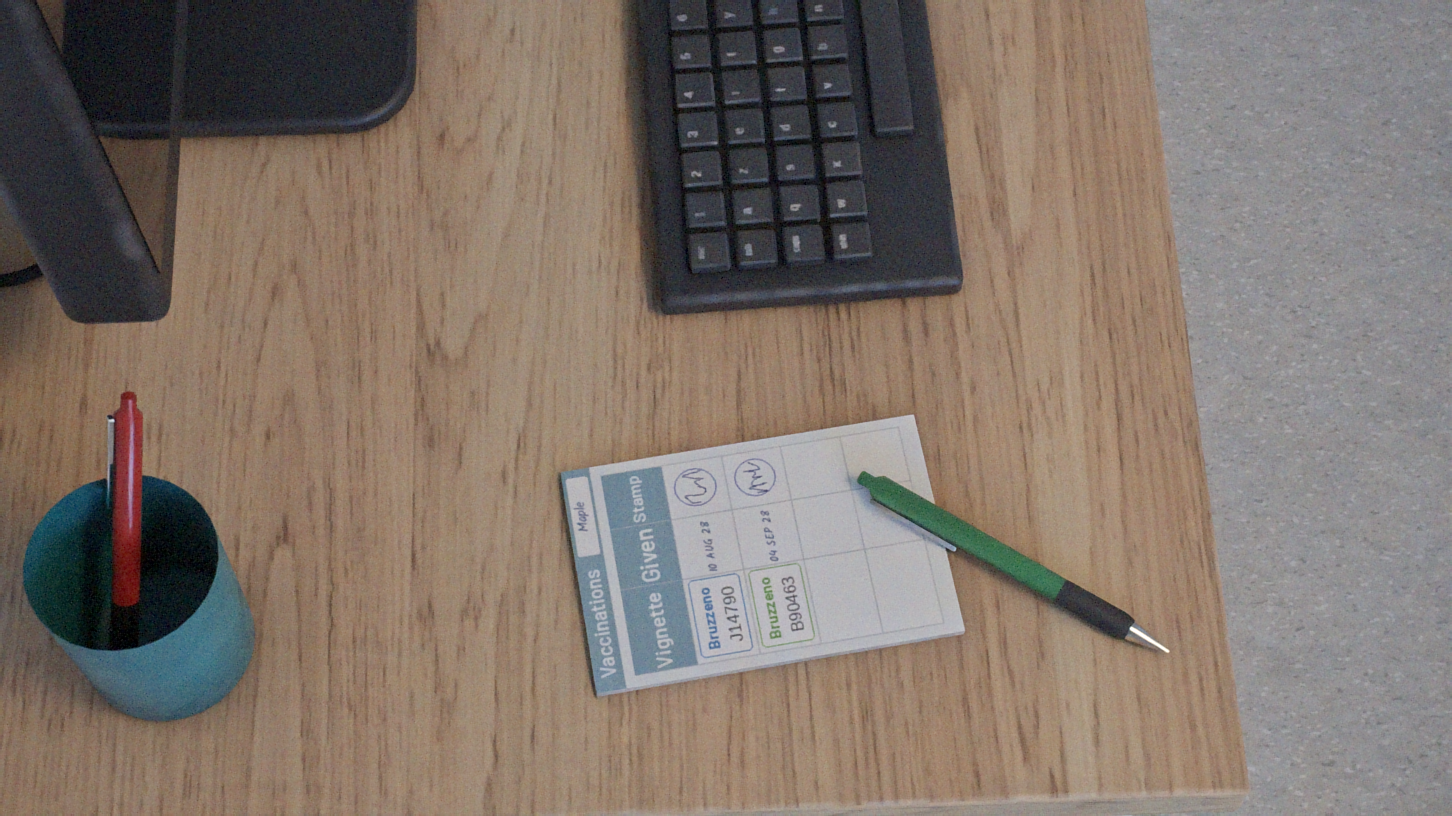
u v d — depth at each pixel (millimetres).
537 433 1041
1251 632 1788
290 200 1090
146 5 928
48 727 986
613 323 1064
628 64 1121
